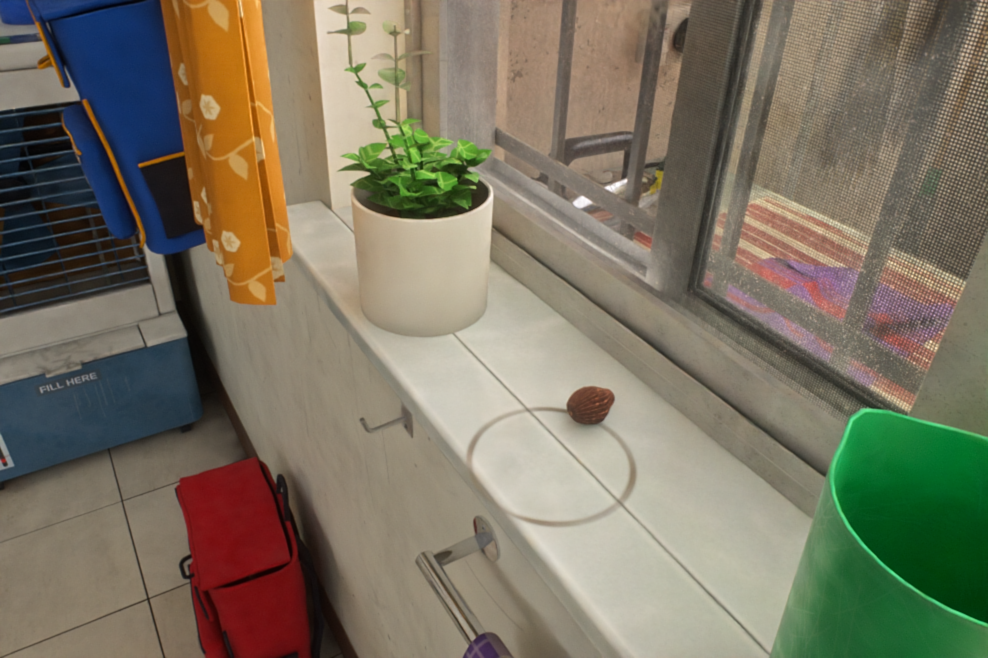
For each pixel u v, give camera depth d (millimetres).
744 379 446
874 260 361
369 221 519
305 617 1230
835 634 258
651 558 393
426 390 506
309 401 1065
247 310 1300
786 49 372
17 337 1608
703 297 469
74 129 1060
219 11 422
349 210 740
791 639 290
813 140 373
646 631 357
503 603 627
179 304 2205
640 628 358
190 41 435
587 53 503
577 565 388
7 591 1479
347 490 1008
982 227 314
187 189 1078
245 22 477
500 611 638
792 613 290
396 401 729
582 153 536
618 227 524
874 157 347
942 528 306
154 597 1481
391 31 419
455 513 669
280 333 1113
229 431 1896
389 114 725
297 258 665
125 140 1009
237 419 1800
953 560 309
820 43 355
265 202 515
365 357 778
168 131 1035
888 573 229
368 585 1053
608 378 523
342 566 1177
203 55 435
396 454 774
